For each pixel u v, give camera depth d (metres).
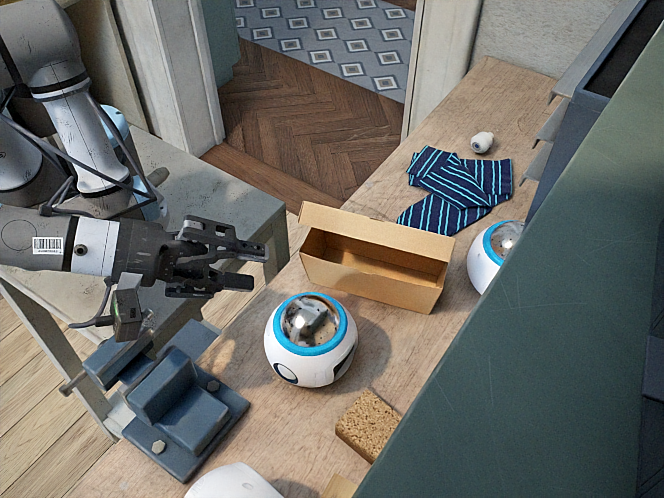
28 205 0.807
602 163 0.249
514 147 1.074
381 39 2.916
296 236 2.101
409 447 0.171
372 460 0.690
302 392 0.765
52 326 1.153
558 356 0.190
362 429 0.703
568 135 0.724
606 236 0.223
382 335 0.820
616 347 0.192
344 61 2.795
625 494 0.163
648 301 0.204
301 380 0.718
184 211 1.000
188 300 0.890
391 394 0.763
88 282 0.905
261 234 0.996
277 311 0.733
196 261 0.671
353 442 0.700
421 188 1.006
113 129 0.676
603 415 0.177
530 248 0.219
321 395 0.762
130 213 0.731
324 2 3.147
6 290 1.022
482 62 1.247
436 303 0.854
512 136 1.093
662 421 0.160
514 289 0.207
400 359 0.796
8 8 0.606
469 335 0.195
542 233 0.224
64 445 1.619
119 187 0.715
